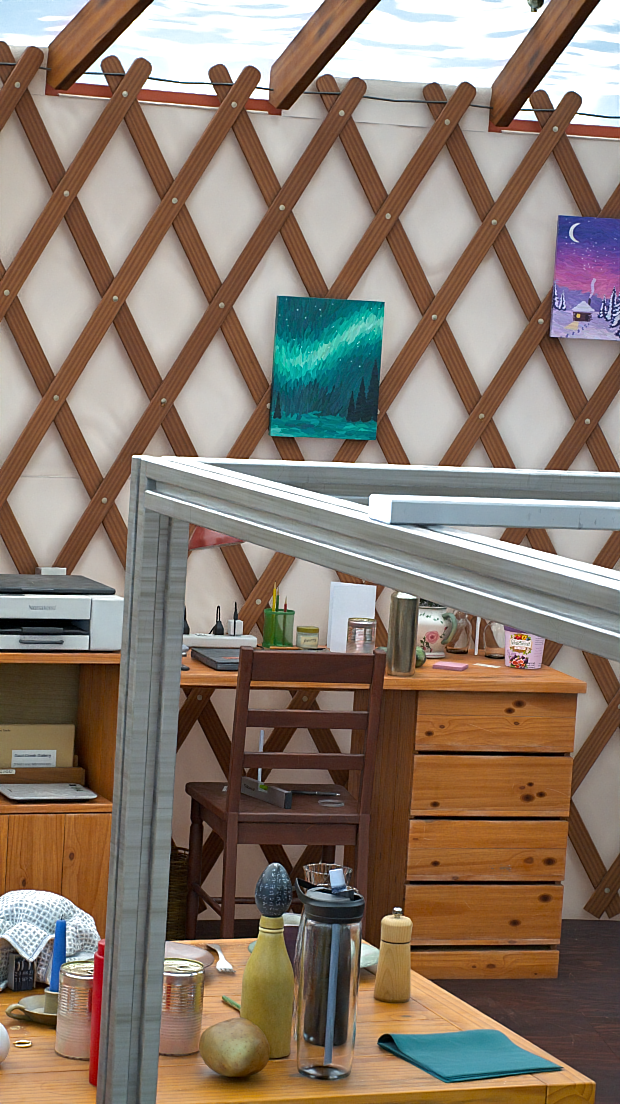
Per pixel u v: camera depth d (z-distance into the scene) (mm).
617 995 7206
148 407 7498
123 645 2336
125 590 2335
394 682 7114
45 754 7067
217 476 2144
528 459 7893
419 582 1768
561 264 7791
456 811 7218
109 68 7354
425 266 7763
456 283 7750
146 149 7424
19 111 7252
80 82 7383
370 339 7680
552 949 7349
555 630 1588
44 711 7198
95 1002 3502
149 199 7475
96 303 7446
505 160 7787
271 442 7686
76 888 6923
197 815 7269
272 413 7615
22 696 7172
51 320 7394
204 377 7593
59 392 7382
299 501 1968
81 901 6931
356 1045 3769
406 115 7701
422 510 1824
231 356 7615
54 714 7208
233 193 7566
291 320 7602
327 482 2348
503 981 7279
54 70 7259
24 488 7408
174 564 2309
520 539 7871
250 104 7567
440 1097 3585
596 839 8040
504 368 7808
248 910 7809
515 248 7789
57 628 6814
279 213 7577
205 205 7539
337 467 2349
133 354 7474
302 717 6921
